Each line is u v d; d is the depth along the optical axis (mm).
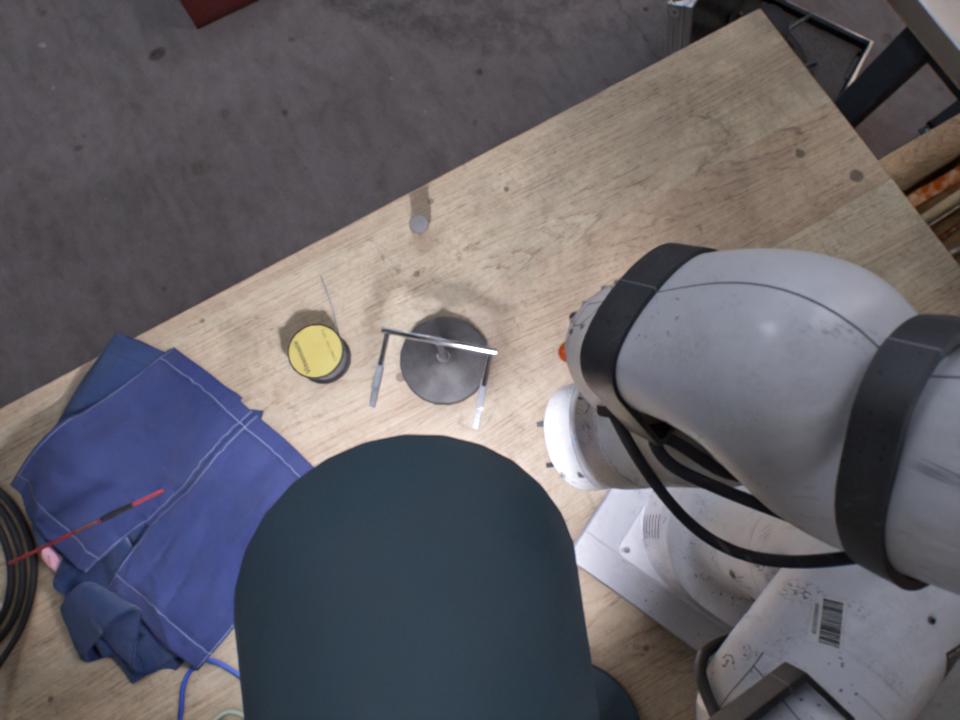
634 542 539
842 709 257
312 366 550
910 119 1510
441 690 136
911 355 156
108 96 1514
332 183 1469
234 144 1489
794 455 181
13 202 1456
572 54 1543
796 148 635
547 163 631
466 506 199
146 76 1525
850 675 262
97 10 1563
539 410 579
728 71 653
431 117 1506
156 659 528
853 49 1492
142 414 564
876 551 174
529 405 580
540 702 143
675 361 203
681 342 201
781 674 264
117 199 1458
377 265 608
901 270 609
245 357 588
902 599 269
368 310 598
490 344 592
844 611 274
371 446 233
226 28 1554
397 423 576
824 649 269
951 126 1307
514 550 188
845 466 169
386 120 1503
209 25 1556
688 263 238
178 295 1411
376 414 578
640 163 631
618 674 533
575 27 1559
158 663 528
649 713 527
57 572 526
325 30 1554
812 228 617
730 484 286
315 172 1475
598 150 634
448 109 1510
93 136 1492
